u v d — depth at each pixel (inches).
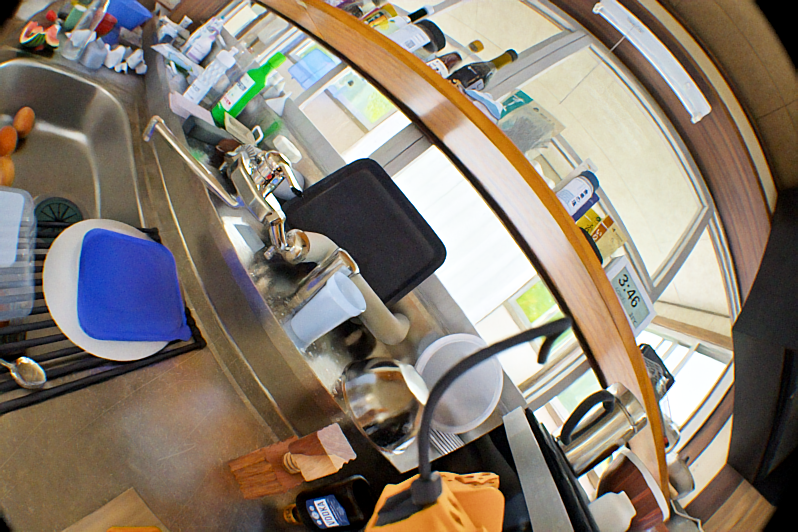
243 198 14.09
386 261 23.54
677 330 36.76
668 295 45.20
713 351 23.21
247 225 16.64
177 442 7.59
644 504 3.96
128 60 15.03
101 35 9.24
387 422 12.96
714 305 26.88
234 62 18.48
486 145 15.35
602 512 4.25
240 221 16.48
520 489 6.62
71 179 11.34
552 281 21.07
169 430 7.65
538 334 2.32
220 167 16.37
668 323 41.23
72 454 2.76
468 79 16.16
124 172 13.73
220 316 14.84
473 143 16.94
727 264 16.09
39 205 7.50
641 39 11.83
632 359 12.54
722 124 8.51
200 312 13.78
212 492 7.16
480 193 22.78
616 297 12.87
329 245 20.12
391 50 15.25
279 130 25.79
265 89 26.99
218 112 22.28
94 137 13.65
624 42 15.04
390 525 2.35
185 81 20.41
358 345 19.95
